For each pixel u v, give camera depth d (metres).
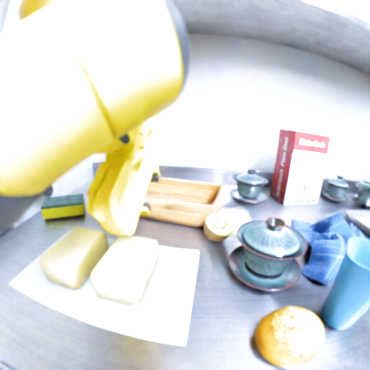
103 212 0.202
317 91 0.598
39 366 0.097
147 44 0.069
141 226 0.382
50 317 0.157
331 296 0.167
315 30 0.384
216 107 0.639
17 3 0.424
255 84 0.607
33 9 0.069
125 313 0.189
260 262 0.227
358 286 0.134
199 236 0.361
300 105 0.621
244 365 0.136
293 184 0.504
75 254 0.218
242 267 0.266
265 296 0.224
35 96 0.053
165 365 0.135
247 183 0.490
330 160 0.682
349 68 0.551
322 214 0.472
